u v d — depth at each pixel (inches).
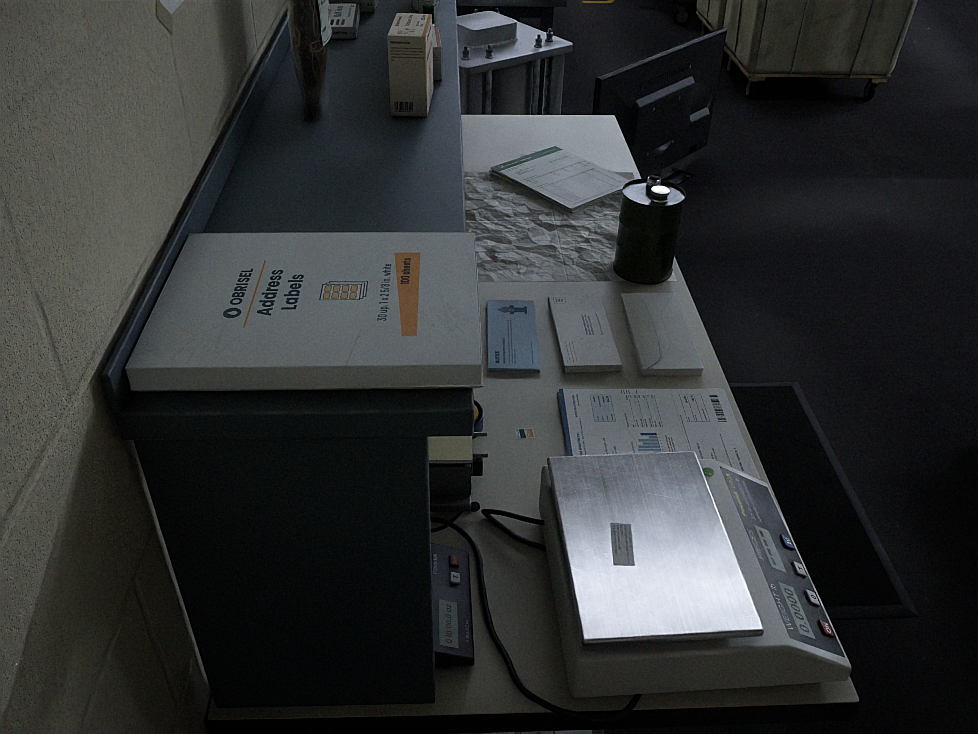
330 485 30.42
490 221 75.95
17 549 21.93
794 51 182.27
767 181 157.17
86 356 26.33
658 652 37.43
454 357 28.54
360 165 42.88
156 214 32.81
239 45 46.16
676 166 161.54
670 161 154.46
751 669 38.47
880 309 123.77
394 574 33.45
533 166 83.92
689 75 148.29
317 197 40.01
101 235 27.54
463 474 47.39
